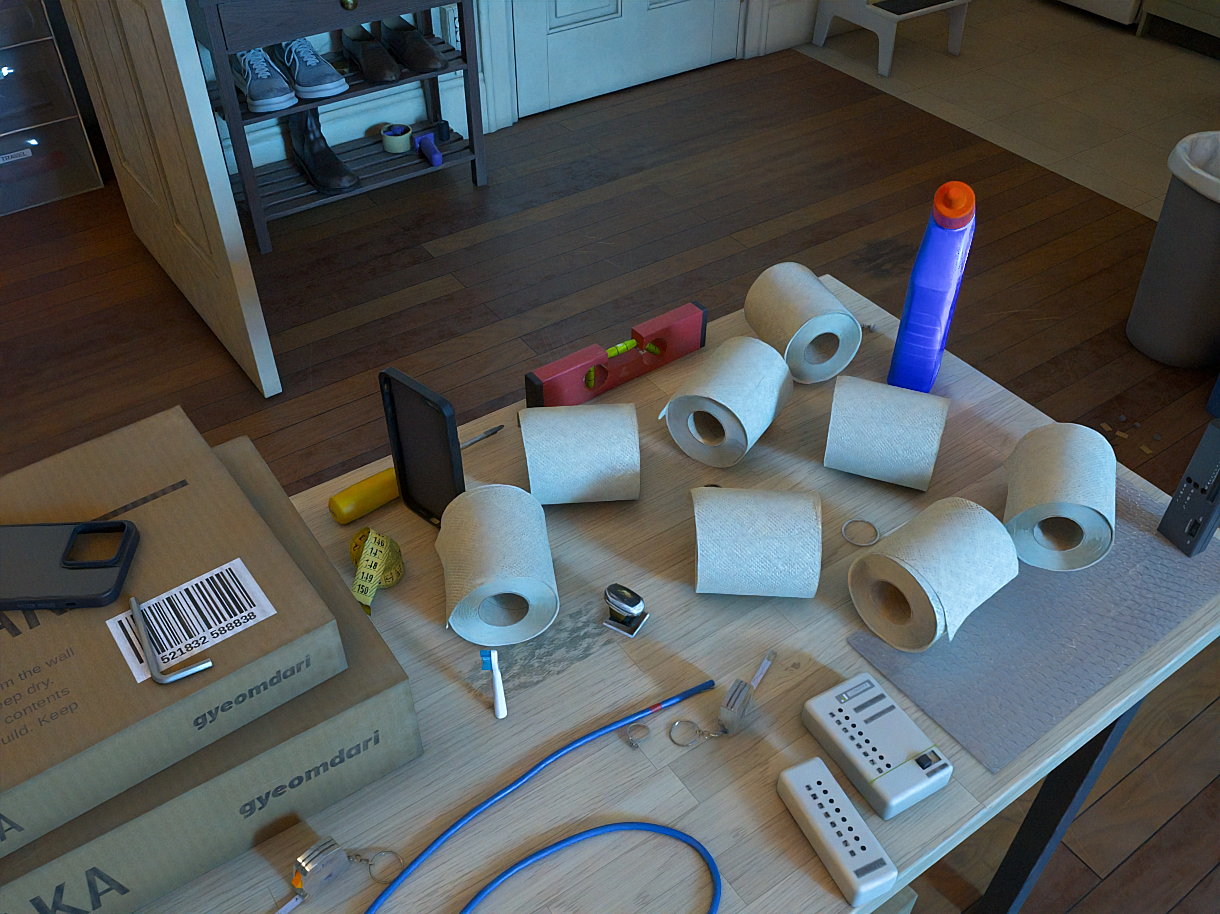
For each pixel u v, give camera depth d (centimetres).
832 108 344.2
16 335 249.4
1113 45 388.3
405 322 253.2
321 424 225.1
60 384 235.4
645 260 274.1
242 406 229.6
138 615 71.1
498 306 258.3
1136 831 155.8
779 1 368.8
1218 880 150.0
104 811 67.0
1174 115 342.9
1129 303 260.4
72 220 289.9
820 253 277.0
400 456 98.1
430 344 246.6
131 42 203.7
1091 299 261.6
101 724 65.3
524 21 317.2
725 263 273.1
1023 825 129.2
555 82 335.9
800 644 89.4
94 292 263.1
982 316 255.8
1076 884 149.8
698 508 88.6
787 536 87.3
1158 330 238.4
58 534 76.0
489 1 305.5
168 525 78.1
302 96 261.2
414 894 73.1
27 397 231.9
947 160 317.1
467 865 74.7
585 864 74.8
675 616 91.7
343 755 75.5
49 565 73.7
